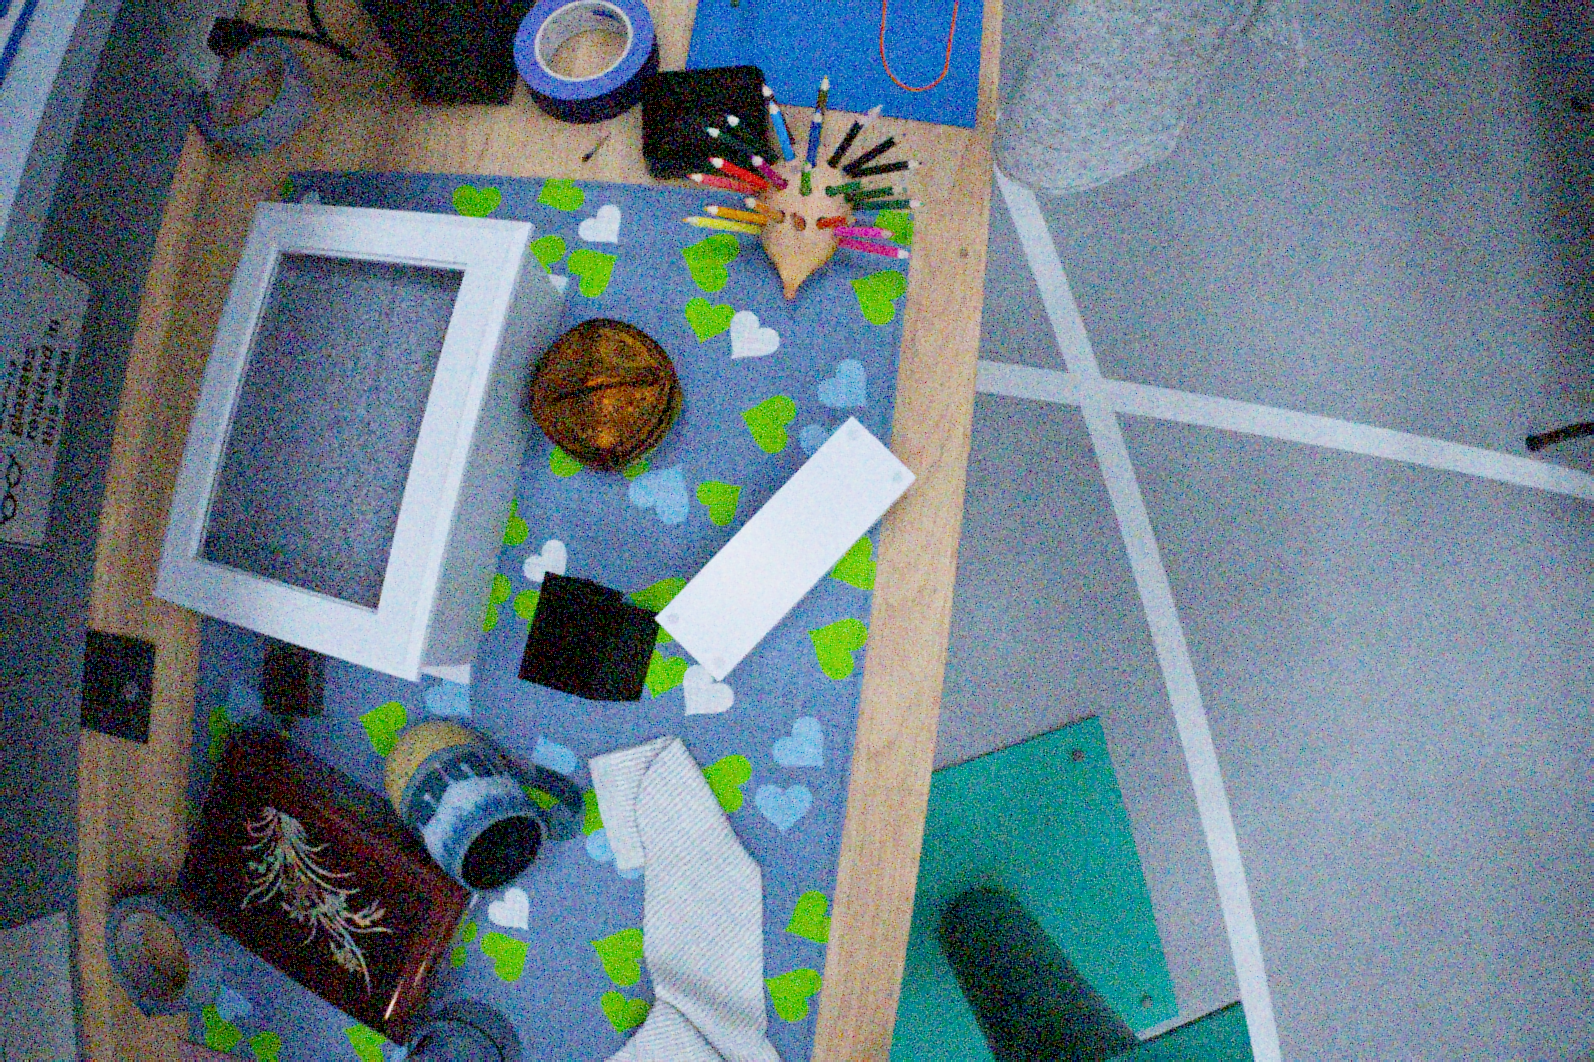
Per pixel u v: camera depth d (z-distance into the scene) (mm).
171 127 818
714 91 836
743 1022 813
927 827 1679
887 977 836
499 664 856
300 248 749
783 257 834
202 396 745
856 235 812
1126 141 773
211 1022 826
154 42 753
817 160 815
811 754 851
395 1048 827
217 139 856
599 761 840
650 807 834
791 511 780
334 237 741
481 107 899
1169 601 1721
